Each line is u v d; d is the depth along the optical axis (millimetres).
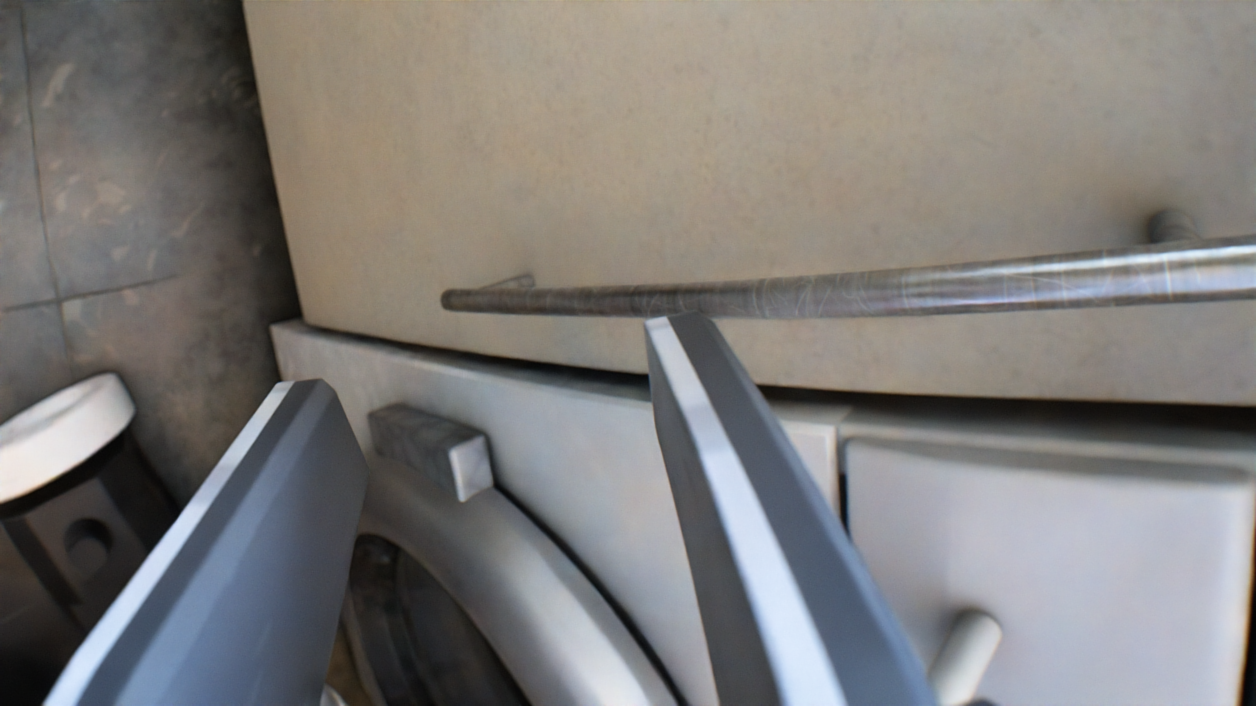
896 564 126
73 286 686
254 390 762
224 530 53
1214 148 67
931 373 132
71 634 467
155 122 767
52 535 450
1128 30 80
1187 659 57
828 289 127
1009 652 91
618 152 238
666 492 217
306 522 64
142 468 547
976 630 96
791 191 171
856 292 120
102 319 695
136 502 504
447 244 369
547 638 234
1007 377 112
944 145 125
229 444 734
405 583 518
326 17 479
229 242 784
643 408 227
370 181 452
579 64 250
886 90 138
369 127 440
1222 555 56
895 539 127
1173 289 59
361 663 499
